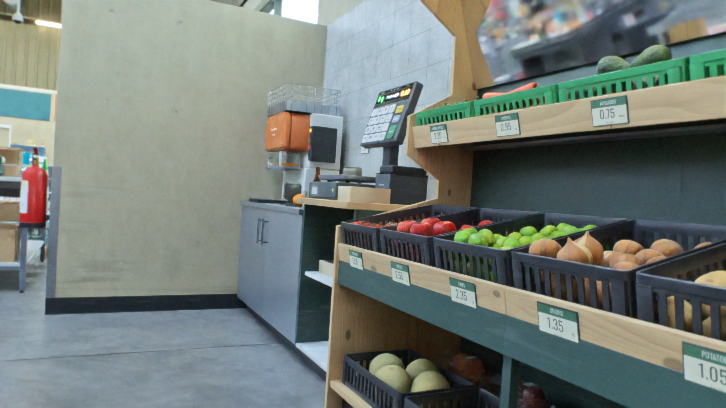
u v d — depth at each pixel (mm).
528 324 1204
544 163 2034
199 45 3740
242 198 3927
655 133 1556
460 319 1425
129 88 3552
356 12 3679
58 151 3383
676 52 1584
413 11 2997
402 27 3099
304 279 2758
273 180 4026
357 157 3550
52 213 3381
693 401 867
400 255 1792
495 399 1774
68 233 3430
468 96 2396
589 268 1052
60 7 14701
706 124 1495
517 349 1231
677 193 1561
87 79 3438
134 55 3556
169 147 3682
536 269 1190
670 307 943
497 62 2240
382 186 2426
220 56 3808
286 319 2908
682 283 883
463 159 2400
